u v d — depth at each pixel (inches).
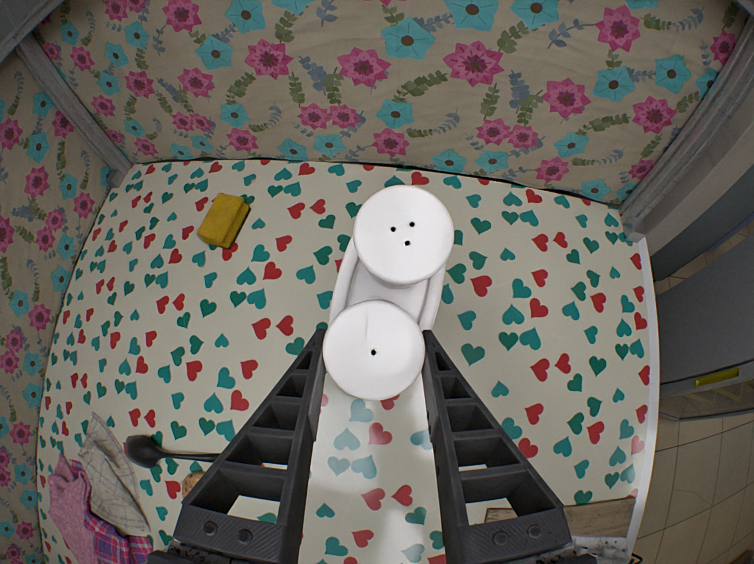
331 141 23.10
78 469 16.02
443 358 5.39
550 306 19.72
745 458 31.76
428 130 20.76
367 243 5.53
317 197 23.96
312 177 24.75
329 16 13.61
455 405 4.44
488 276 20.80
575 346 18.56
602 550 11.23
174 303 21.39
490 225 22.23
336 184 24.31
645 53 10.46
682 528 30.38
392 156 23.99
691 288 32.65
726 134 14.53
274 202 24.08
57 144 18.44
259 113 21.08
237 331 20.35
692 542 27.71
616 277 20.10
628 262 20.46
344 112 20.35
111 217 25.39
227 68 17.29
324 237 22.59
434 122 19.95
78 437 17.23
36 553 10.11
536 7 10.79
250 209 23.81
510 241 21.67
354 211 23.26
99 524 13.16
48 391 18.72
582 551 11.72
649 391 16.69
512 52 13.66
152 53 15.38
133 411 18.30
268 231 23.10
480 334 19.40
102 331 20.82
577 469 15.50
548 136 18.41
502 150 20.88
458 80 16.38
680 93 11.19
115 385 19.06
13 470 12.33
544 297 19.98
